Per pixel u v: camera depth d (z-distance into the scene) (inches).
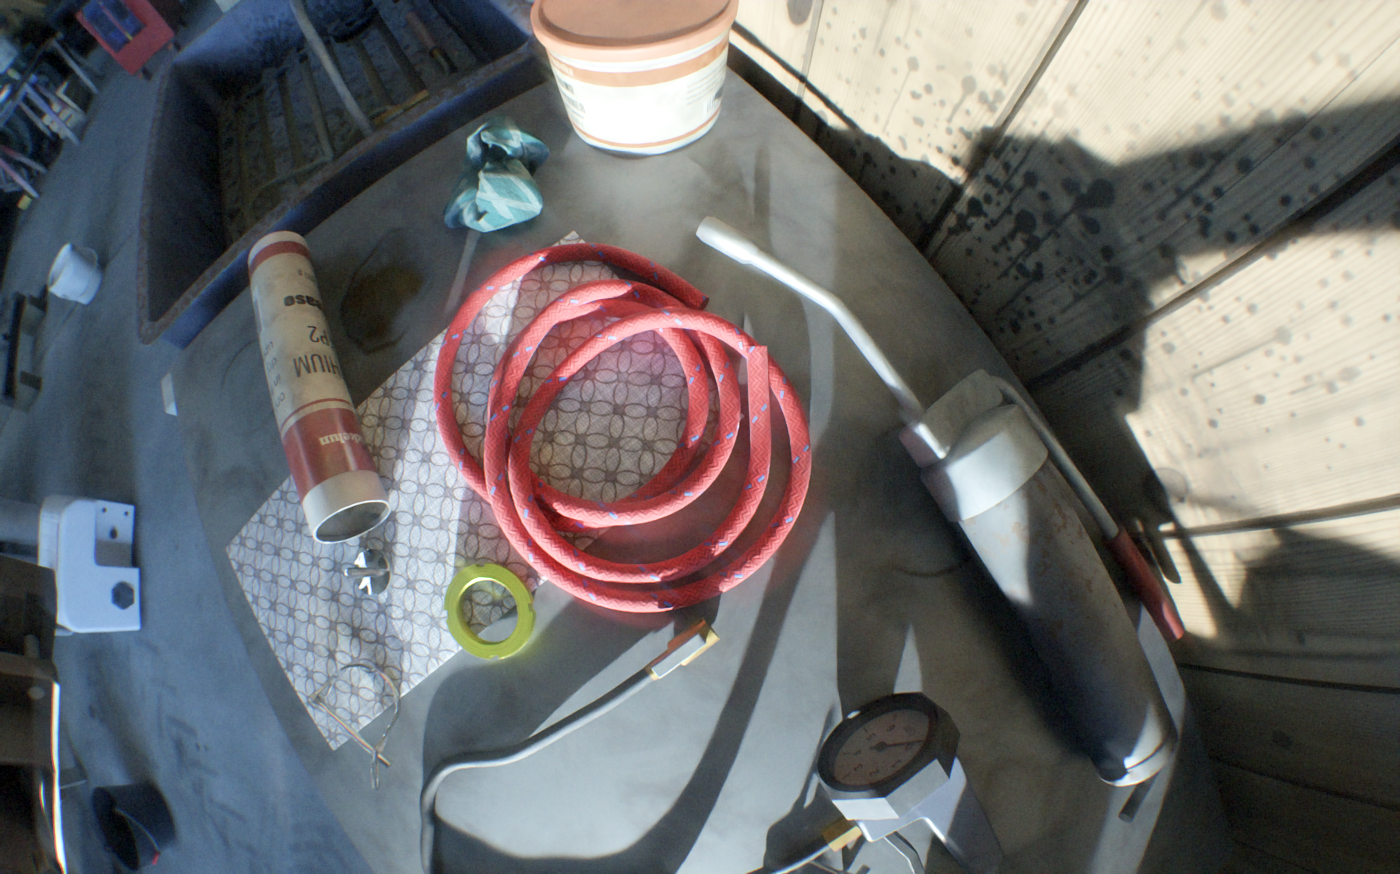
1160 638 10.58
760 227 13.19
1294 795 6.45
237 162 22.39
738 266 12.93
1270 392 6.15
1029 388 13.82
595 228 13.23
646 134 12.80
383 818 9.80
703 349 12.05
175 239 16.36
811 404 12.13
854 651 10.88
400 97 22.59
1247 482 7.43
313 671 10.57
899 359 12.37
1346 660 4.98
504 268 12.38
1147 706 8.03
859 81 12.03
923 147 11.79
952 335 12.52
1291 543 6.47
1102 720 8.46
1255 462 7.06
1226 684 9.52
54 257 58.35
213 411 12.26
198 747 38.98
